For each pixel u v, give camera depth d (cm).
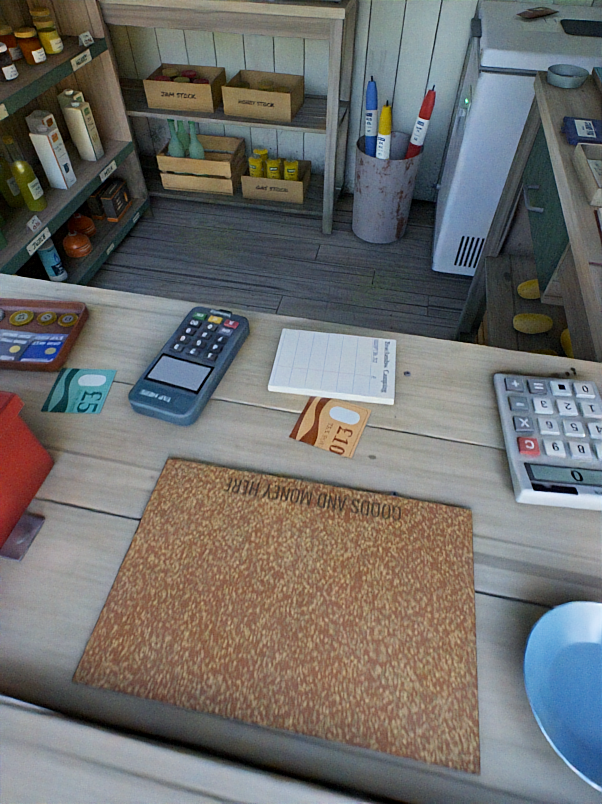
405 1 192.6
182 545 42.5
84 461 48.4
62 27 184.9
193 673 36.3
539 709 33.7
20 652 37.4
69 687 36.0
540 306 140.7
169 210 247.7
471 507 45.5
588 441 48.7
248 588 40.2
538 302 141.9
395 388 54.7
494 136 165.3
